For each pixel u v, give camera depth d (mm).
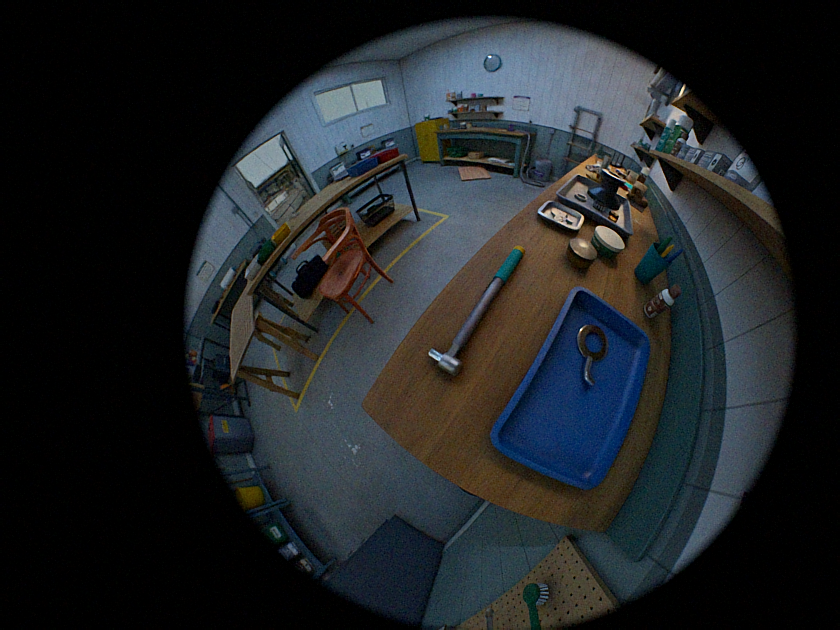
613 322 302
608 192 480
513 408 224
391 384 258
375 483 771
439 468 209
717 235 167
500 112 1540
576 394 255
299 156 866
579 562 109
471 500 794
